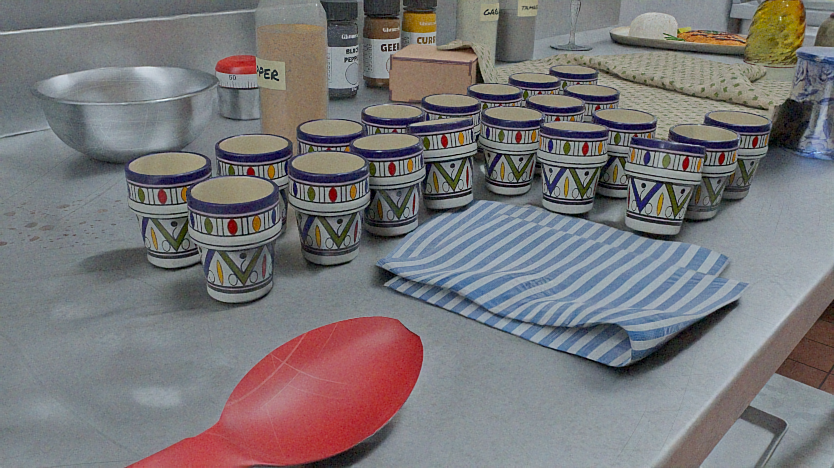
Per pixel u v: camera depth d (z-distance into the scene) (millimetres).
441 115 624
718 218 580
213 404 347
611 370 382
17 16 725
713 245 532
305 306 435
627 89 984
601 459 319
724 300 433
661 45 1322
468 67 873
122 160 656
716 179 557
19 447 317
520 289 441
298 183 460
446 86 888
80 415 337
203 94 663
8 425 330
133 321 415
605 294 449
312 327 414
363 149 502
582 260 492
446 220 558
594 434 334
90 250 498
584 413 348
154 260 474
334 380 350
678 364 388
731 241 539
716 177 556
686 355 397
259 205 410
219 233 408
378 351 358
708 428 362
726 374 381
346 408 337
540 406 352
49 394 351
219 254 417
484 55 917
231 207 403
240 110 807
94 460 310
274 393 339
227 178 445
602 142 551
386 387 343
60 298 437
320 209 460
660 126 814
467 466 313
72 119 619
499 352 395
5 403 344
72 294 441
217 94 819
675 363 389
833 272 507
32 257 486
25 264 476
